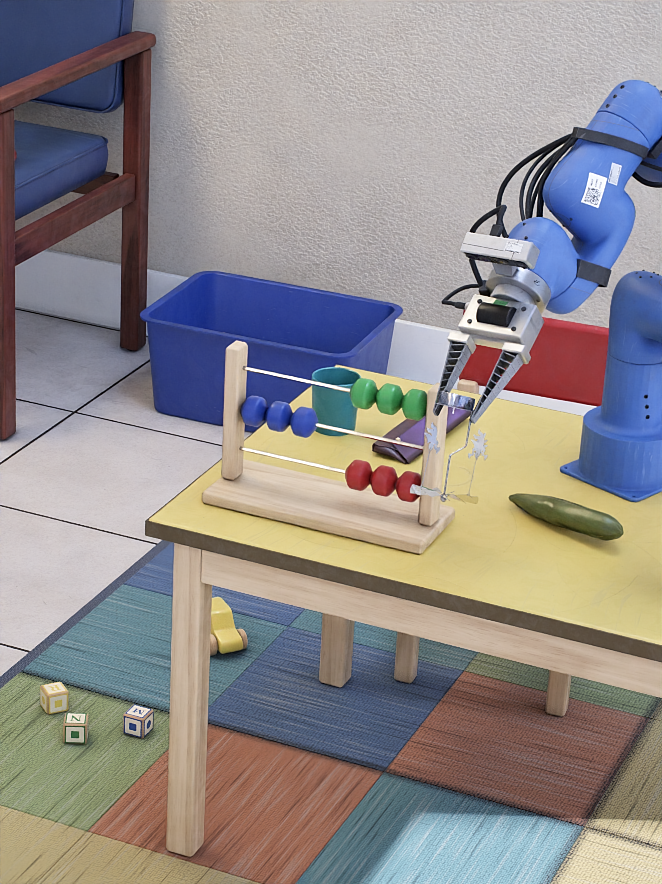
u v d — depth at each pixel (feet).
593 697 11.330
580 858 10.018
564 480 9.752
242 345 9.228
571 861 9.993
